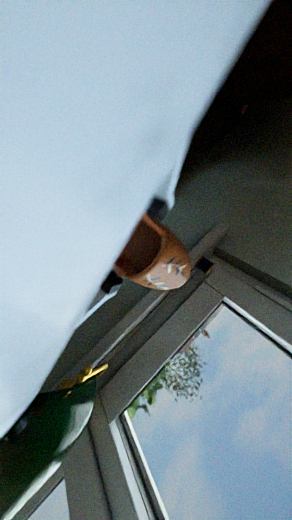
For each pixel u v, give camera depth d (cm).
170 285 11.1
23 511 19.9
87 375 13.9
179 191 44.1
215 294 25.6
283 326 20.1
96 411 22.9
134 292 30.8
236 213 31.8
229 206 33.6
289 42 19.6
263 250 25.5
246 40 22.1
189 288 30.2
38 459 9.5
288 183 30.9
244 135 47.2
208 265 24.5
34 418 10.3
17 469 8.9
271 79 22.9
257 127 46.8
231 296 24.5
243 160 40.6
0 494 8.5
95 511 16.9
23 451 9.2
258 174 35.6
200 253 25.2
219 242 29.6
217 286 26.2
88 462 19.4
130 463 20.0
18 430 9.6
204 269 25.1
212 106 31.3
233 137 49.0
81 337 29.8
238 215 31.4
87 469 19.1
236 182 37.0
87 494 17.9
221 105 30.1
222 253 29.3
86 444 20.5
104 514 16.6
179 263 9.8
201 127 32.9
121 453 19.9
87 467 19.2
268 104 52.1
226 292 25.1
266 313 21.5
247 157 40.7
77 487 19.2
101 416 22.3
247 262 25.4
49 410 11.3
